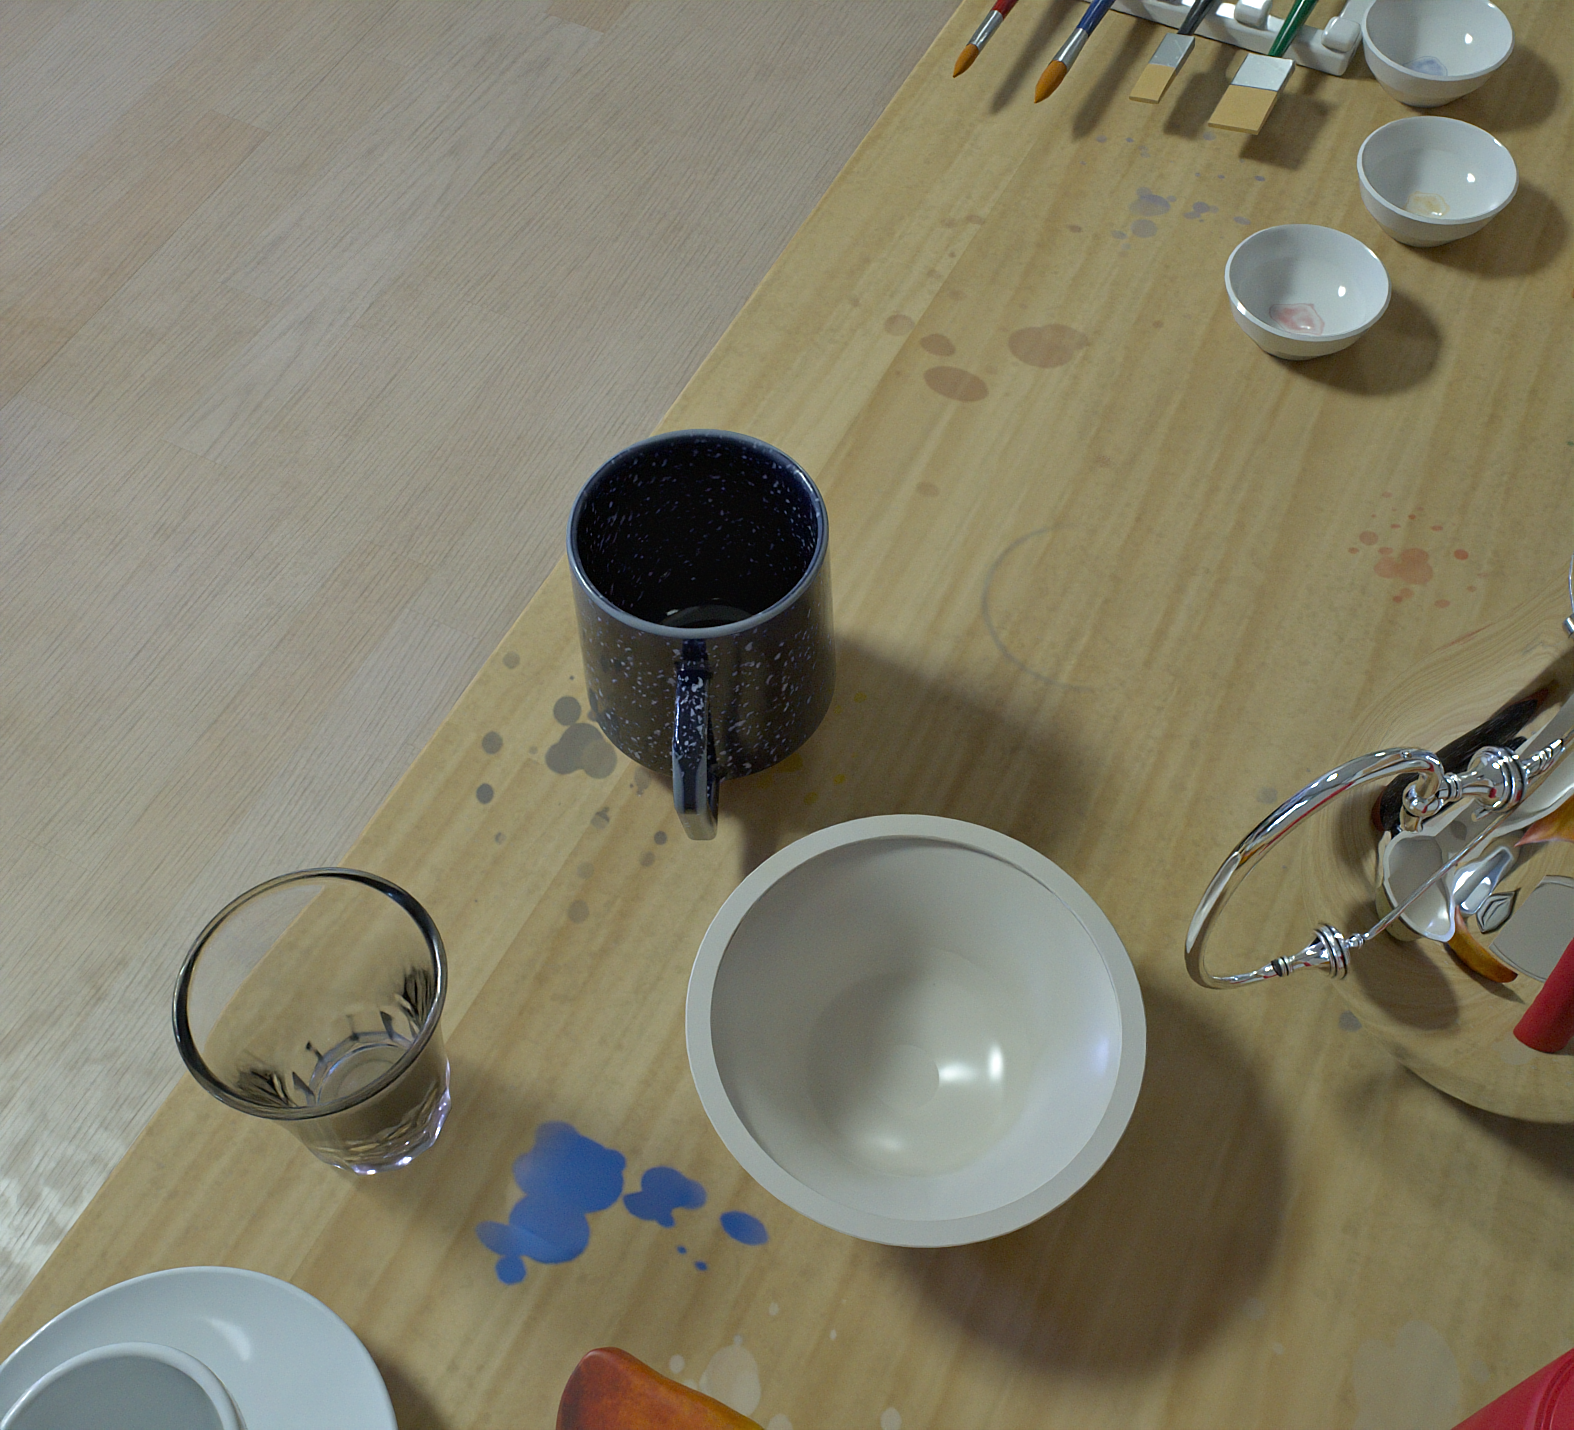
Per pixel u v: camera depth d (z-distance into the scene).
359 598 1.576
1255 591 0.650
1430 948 0.488
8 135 1.895
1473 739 0.468
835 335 0.720
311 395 1.700
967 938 0.552
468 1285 0.528
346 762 1.489
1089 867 0.594
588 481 0.561
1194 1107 0.550
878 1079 0.555
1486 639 0.483
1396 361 0.706
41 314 1.761
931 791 0.610
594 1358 0.481
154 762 1.493
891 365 0.711
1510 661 0.458
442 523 1.617
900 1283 0.525
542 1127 0.552
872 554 0.663
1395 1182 0.537
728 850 0.600
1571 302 0.719
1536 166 0.759
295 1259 0.533
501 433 1.671
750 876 0.537
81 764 1.494
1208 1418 0.504
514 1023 0.570
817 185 1.833
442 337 1.735
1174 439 0.688
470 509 1.625
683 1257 0.530
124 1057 1.359
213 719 1.514
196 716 1.516
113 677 1.538
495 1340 0.519
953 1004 0.560
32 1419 0.457
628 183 1.840
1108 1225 0.532
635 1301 0.524
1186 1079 0.555
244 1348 0.508
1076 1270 0.526
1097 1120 0.502
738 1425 0.472
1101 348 0.713
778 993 0.538
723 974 0.525
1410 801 0.454
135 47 1.965
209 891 1.430
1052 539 0.665
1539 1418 0.354
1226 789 0.608
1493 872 0.467
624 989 0.575
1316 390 0.699
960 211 0.755
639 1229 0.535
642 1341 0.518
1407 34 0.792
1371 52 0.765
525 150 1.869
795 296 0.732
